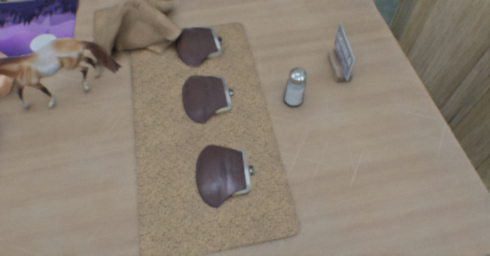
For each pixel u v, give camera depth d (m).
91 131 0.719
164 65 0.805
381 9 1.967
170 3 0.881
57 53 0.663
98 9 0.907
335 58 0.797
